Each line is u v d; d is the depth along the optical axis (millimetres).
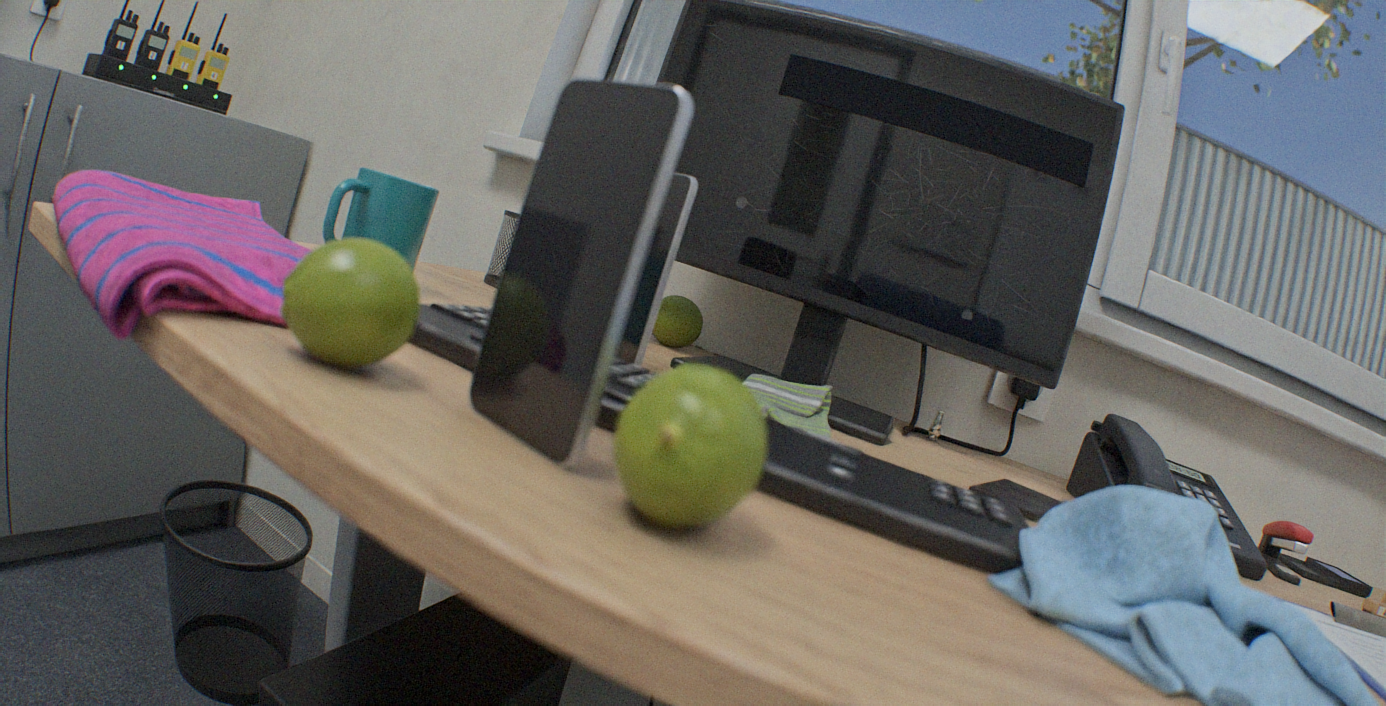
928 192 702
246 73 1344
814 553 288
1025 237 670
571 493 269
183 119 913
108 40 871
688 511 245
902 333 709
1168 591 286
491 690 661
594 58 1141
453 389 354
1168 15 830
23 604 672
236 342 283
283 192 1192
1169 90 794
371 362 316
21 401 718
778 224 750
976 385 869
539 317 307
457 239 1115
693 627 192
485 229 1098
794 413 617
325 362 312
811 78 740
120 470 952
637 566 222
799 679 178
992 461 771
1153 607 245
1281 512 716
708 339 981
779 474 354
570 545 221
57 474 808
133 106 806
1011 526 371
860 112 723
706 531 276
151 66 987
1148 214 851
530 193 321
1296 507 708
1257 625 266
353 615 826
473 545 205
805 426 569
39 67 607
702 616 201
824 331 763
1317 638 220
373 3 1210
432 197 598
